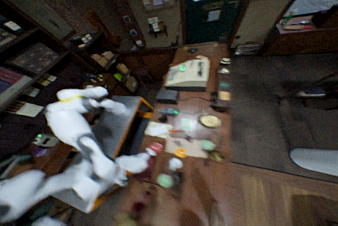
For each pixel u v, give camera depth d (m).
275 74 1.876
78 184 0.377
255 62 2.121
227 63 0.893
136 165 0.504
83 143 0.373
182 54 1.355
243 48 2.158
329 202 1.010
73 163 0.868
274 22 1.801
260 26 1.890
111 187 1.498
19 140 1.066
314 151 1.047
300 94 1.348
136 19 2.112
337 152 0.891
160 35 2.363
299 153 1.155
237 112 1.667
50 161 1.028
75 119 0.411
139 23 2.179
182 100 0.964
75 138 0.371
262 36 2.046
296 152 1.193
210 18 1.871
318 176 1.117
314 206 1.017
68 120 0.393
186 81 0.853
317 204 1.019
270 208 1.071
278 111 1.542
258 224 1.034
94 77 1.520
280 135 1.383
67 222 1.394
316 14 1.586
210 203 0.569
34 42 1.069
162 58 1.733
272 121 1.490
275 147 1.328
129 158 0.602
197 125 0.818
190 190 0.621
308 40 1.698
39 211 1.311
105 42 1.550
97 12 1.649
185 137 0.773
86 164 0.405
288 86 1.708
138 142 1.449
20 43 0.989
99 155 0.385
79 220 1.377
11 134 1.013
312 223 0.969
